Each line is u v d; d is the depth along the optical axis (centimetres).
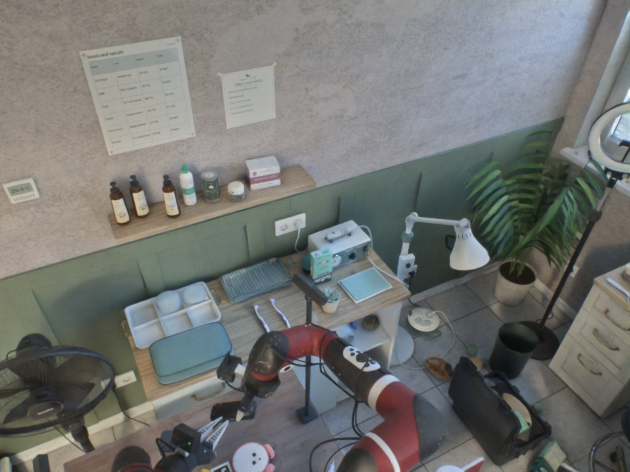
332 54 194.0
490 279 348.3
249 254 236.9
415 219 237.4
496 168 285.7
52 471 246.3
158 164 188.2
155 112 175.2
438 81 227.3
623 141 215.7
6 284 188.0
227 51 174.3
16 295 192.9
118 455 115.9
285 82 191.9
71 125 165.2
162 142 183.2
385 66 208.8
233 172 205.9
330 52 193.0
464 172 276.0
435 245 306.1
